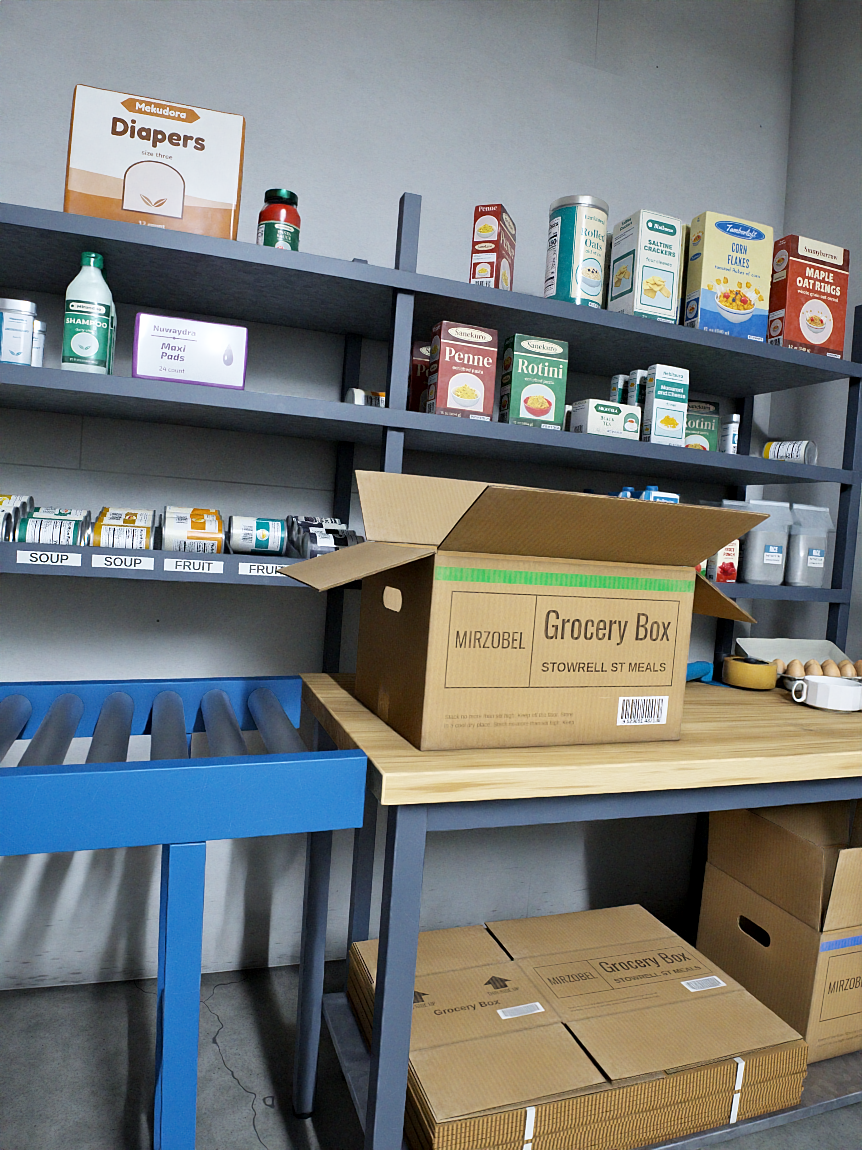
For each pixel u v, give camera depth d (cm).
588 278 156.6
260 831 85.8
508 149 195.4
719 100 215.3
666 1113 110.7
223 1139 133.8
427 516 130.8
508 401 154.2
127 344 169.6
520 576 99.3
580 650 103.3
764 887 141.0
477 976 132.5
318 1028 140.2
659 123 209.4
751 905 144.0
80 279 127.4
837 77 206.7
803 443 184.8
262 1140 134.5
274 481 182.6
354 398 161.4
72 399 142.6
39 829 78.1
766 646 177.6
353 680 137.7
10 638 166.3
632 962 139.5
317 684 131.9
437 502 133.6
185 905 83.6
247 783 84.9
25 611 166.9
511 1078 107.1
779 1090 118.3
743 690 155.3
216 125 130.9
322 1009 140.6
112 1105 139.3
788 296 174.3
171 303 166.1
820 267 176.5
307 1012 139.3
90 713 120.1
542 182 199.2
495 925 150.5
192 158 130.0
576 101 200.7
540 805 98.0
